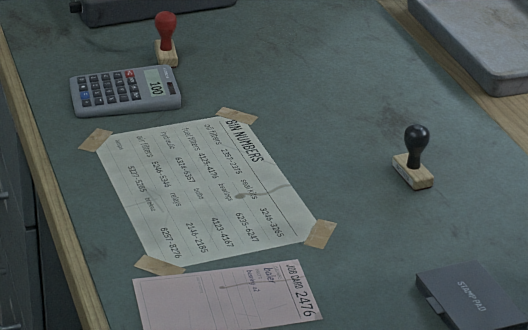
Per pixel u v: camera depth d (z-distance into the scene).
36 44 1.806
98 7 1.830
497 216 1.456
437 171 1.537
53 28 1.852
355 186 1.503
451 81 1.741
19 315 2.071
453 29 1.875
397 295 1.323
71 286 1.362
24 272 1.871
